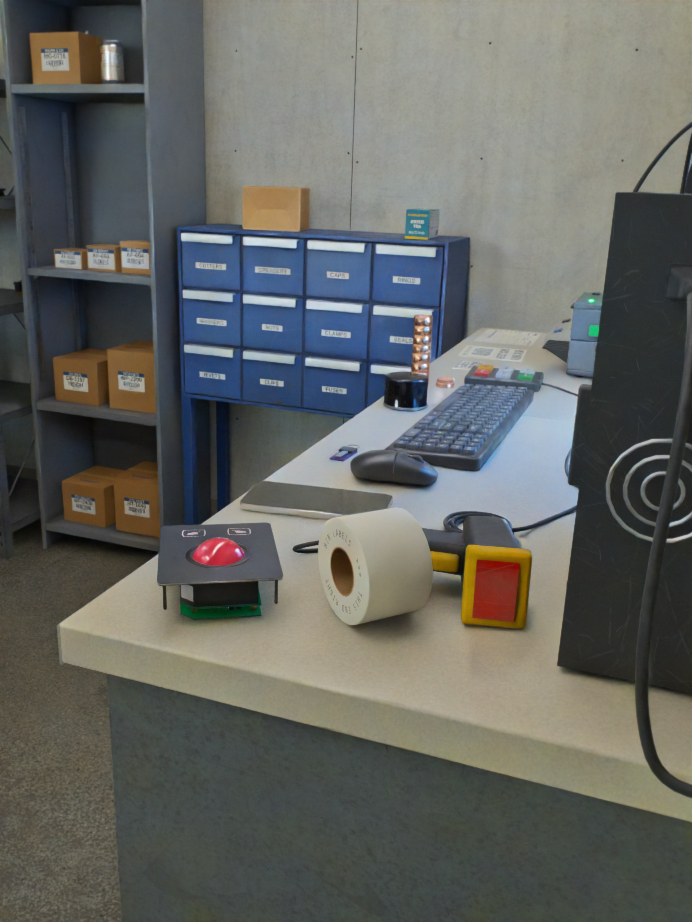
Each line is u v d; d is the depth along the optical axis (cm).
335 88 265.2
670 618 63.0
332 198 275.2
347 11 257.7
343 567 75.1
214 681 68.0
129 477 300.1
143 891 80.6
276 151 277.3
